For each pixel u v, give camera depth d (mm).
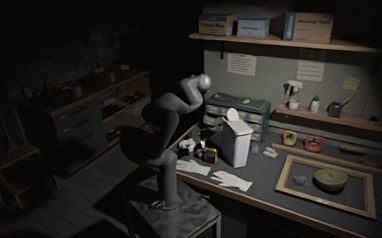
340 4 1535
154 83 4210
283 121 1972
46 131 2800
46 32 3027
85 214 2574
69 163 2918
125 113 4270
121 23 4004
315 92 1779
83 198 2765
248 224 1616
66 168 2919
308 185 1526
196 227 1259
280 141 1944
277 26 1748
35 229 2430
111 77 3284
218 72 2075
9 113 2875
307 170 1645
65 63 3333
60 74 3304
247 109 1879
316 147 1815
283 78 1846
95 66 3746
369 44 1418
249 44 1868
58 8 2979
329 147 1858
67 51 3303
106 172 3130
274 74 1866
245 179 1588
